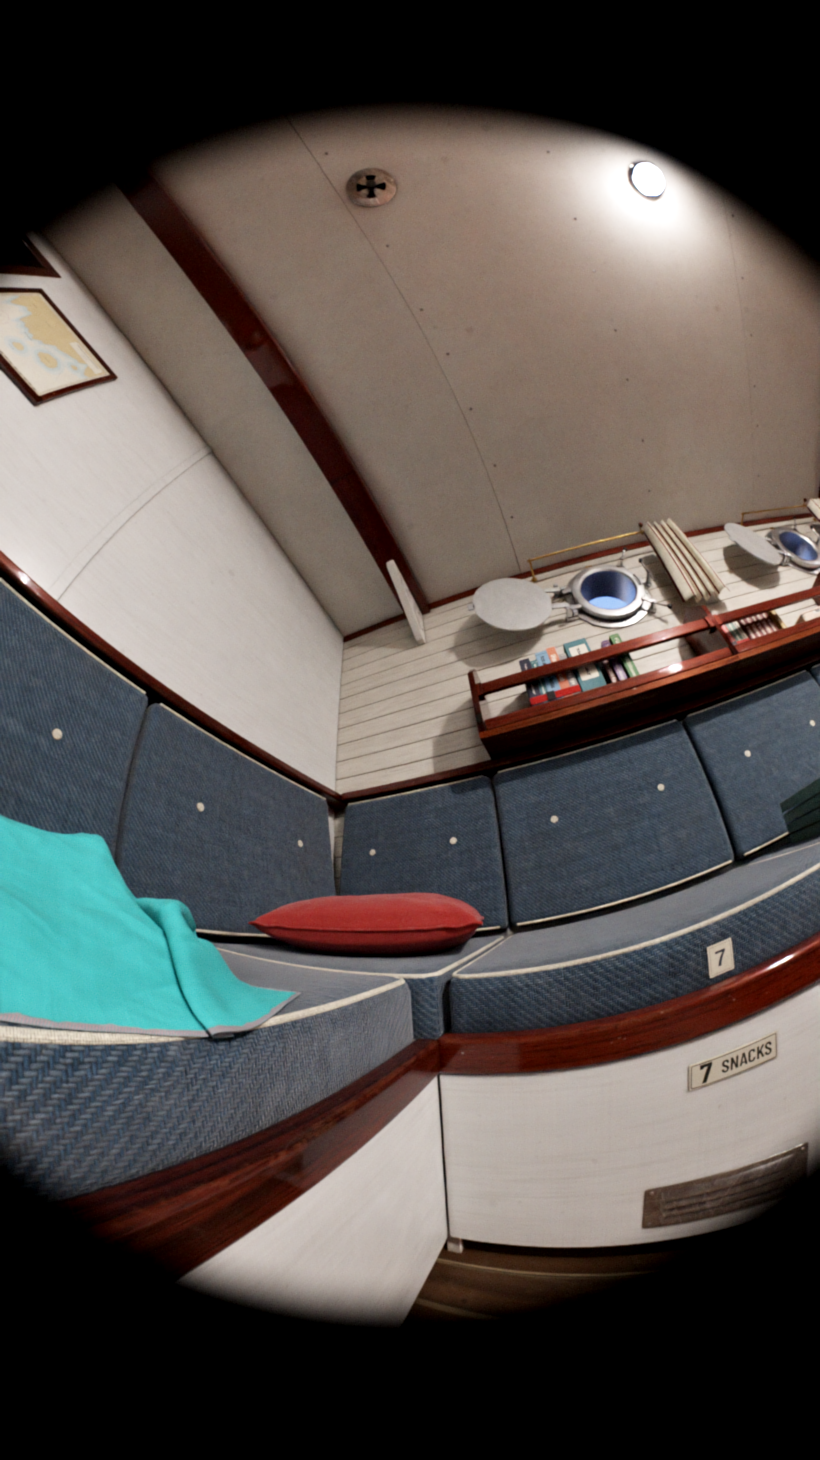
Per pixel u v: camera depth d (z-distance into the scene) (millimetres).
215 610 910
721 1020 139
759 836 515
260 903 654
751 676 724
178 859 517
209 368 678
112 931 119
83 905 119
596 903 656
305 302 544
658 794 727
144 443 642
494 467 1077
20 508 317
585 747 931
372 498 1155
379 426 964
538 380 782
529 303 539
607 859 704
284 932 475
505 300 543
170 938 143
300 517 1237
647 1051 159
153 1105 55
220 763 727
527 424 927
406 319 629
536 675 940
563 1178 101
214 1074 91
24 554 347
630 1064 161
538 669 946
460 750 1149
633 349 588
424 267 459
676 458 892
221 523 986
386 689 1417
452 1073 221
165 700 630
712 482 916
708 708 769
